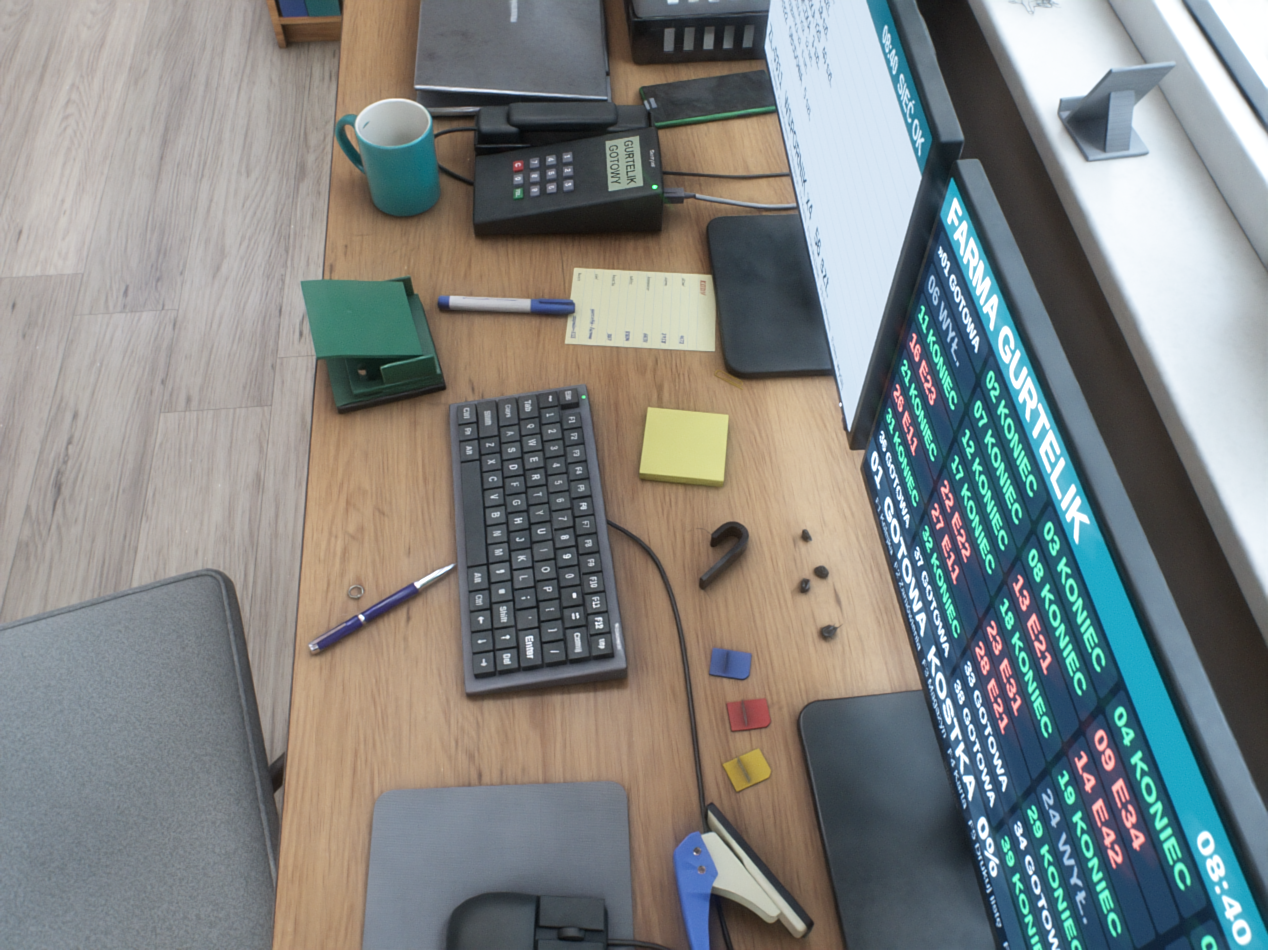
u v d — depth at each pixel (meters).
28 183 2.344
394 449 1.055
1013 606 0.641
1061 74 1.135
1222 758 0.464
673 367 1.117
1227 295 0.963
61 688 1.200
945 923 0.809
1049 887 0.626
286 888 0.827
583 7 1.418
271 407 2.019
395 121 1.216
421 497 1.024
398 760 0.884
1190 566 0.956
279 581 1.818
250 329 2.124
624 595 0.970
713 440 1.054
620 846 0.844
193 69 2.570
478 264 1.194
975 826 0.732
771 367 1.103
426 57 1.322
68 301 2.157
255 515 1.889
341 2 2.585
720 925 0.817
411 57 1.396
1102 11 1.198
